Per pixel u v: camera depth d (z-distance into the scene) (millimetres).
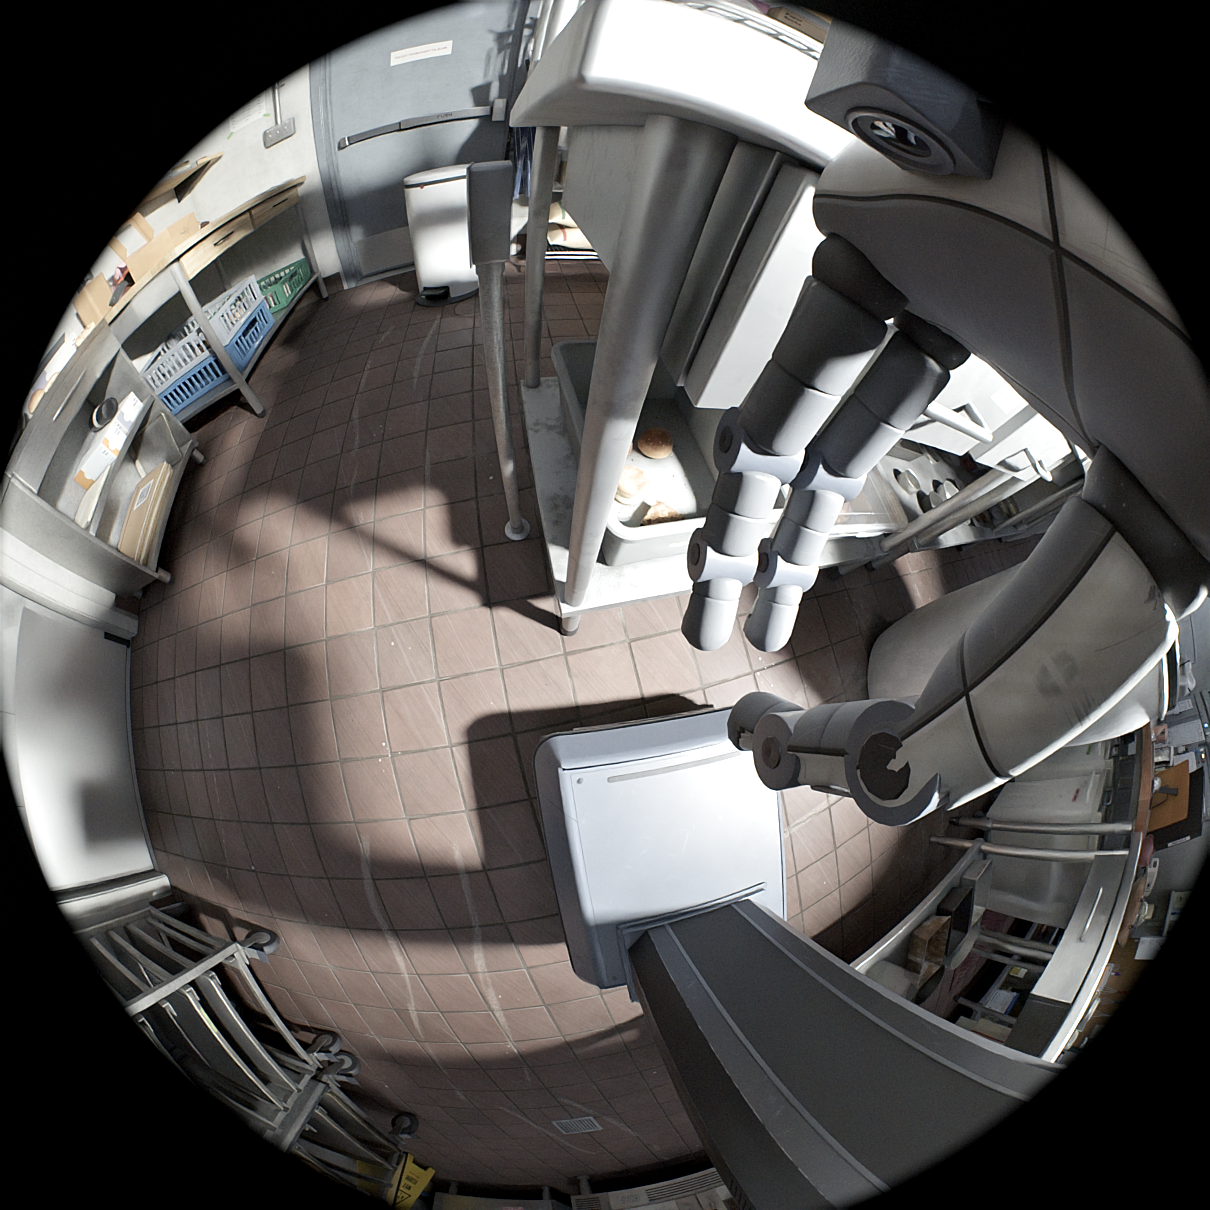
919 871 836
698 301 136
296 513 786
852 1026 143
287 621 709
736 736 93
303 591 741
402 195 755
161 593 574
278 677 665
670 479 735
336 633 737
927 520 662
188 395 508
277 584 723
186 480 687
